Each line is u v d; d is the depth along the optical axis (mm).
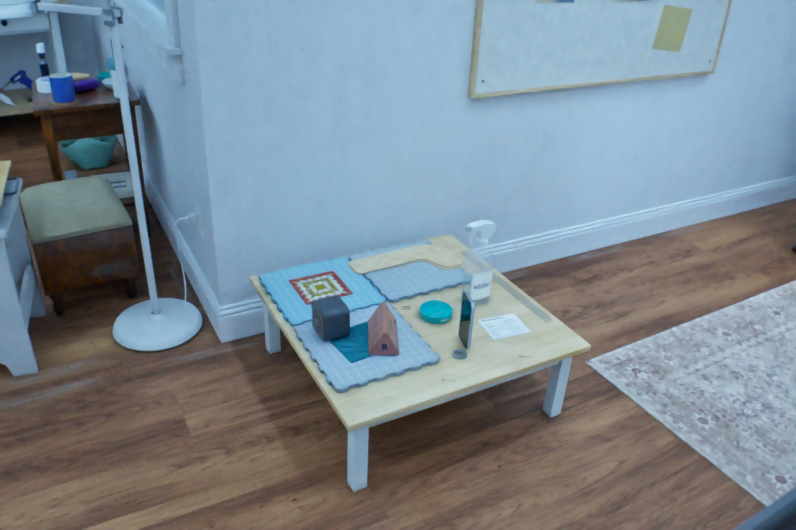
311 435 1911
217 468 1787
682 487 1793
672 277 2785
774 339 2409
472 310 1778
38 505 1645
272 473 1781
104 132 2603
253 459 1821
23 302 2028
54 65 4197
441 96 2255
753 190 3371
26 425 1883
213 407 1991
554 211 2761
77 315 2364
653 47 2583
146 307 2365
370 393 1676
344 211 2279
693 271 2837
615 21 2437
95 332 2282
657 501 1749
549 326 1964
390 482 1774
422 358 1788
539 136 2540
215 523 1632
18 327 1991
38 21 3635
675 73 2707
